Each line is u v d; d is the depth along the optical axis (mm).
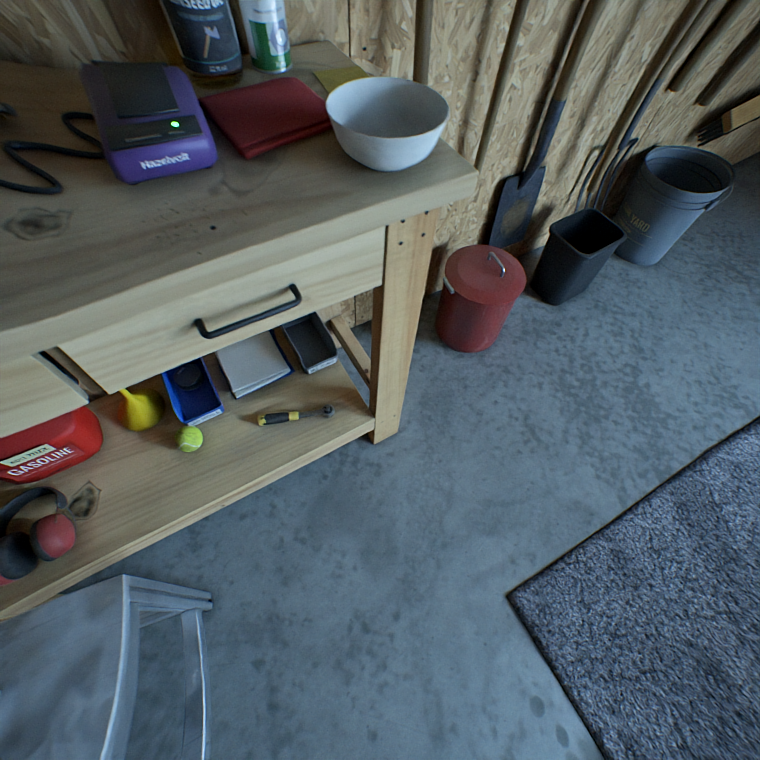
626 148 1528
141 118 482
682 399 1437
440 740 935
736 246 1873
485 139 1055
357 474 1244
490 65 957
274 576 1093
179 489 1000
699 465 1307
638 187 1582
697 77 1431
